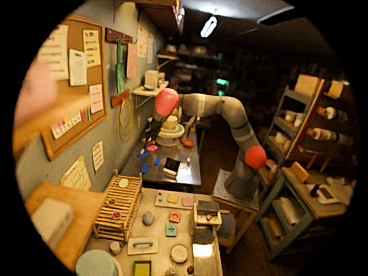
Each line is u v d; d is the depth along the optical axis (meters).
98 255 0.525
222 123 5.085
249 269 1.388
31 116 0.174
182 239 0.788
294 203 1.575
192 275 0.636
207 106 0.847
